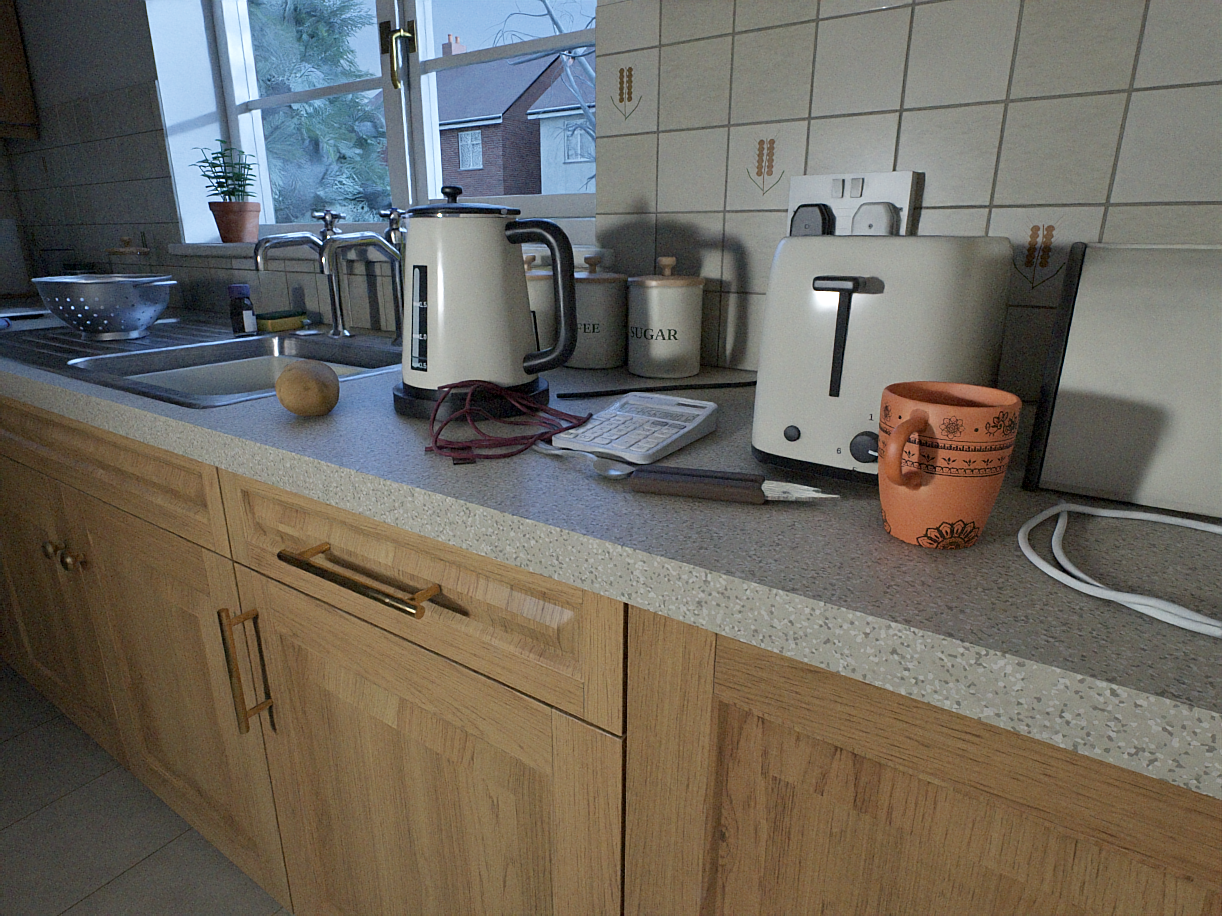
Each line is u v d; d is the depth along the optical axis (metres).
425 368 0.745
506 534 0.506
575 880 0.622
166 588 0.989
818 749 0.456
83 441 1.031
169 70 1.721
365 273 1.440
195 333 1.440
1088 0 0.713
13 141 2.238
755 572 0.413
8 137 2.063
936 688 0.355
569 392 0.884
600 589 0.468
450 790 0.701
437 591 0.624
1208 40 0.672
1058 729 0.327
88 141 1.964
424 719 0.706
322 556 0.741
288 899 1.008
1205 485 0.484
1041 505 0.515
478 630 0.616
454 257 0.716
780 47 0.889
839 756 0.449
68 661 1.337
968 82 0.787
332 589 0.731
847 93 0.859
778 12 0.880
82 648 1.278
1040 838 0.389
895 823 0.432
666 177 1.019
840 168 0.884
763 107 0.918
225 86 1.821
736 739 0.492
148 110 1.748
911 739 0.410
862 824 0.444
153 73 1.710
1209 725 0.293
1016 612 0.369
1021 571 0.414
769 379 0.571
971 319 0.507
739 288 0.998
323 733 0.823
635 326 0.966
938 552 0.439
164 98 1.722
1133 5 0.695
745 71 0.920
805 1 0.859
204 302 1.823
